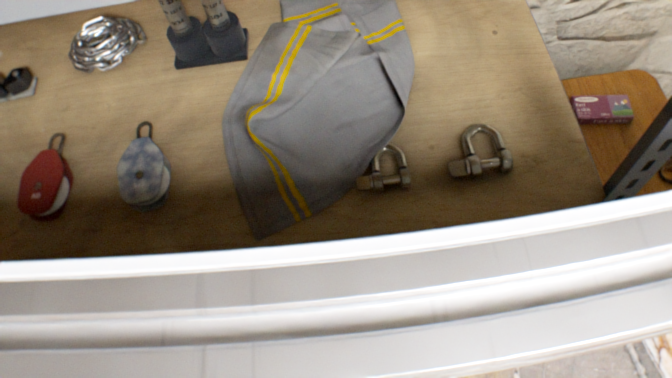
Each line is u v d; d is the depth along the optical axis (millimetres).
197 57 643
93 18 713
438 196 546
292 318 156
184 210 536
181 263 157
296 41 661
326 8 711
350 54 650
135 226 523
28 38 692
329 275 156
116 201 540
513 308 157
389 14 693
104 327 152
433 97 623
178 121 605
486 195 546
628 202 169
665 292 149
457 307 158
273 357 141
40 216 521
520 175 559
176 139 589
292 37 664
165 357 140
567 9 939
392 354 141
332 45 653
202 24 700
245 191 547
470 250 160
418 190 550
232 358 140
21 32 700
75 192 546
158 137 591
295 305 151
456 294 160
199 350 141
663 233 161
